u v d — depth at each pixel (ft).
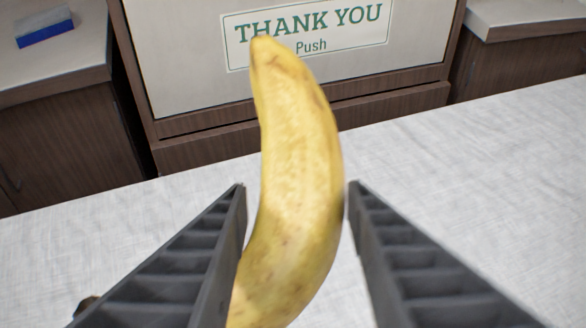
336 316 1.590
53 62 2.262
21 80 2.159
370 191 0.564
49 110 2.440
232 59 2.322
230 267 0.467
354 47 2.513
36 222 1.884
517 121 2.327
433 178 2.048
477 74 2.902
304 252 0.547
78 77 2.244
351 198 0.568
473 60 2.792
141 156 3.169
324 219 0.570
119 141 2.786
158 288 0.372
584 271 1.668
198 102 2.455
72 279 1.687
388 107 2.867
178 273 0.420
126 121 2.795
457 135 2.249
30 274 1.694
